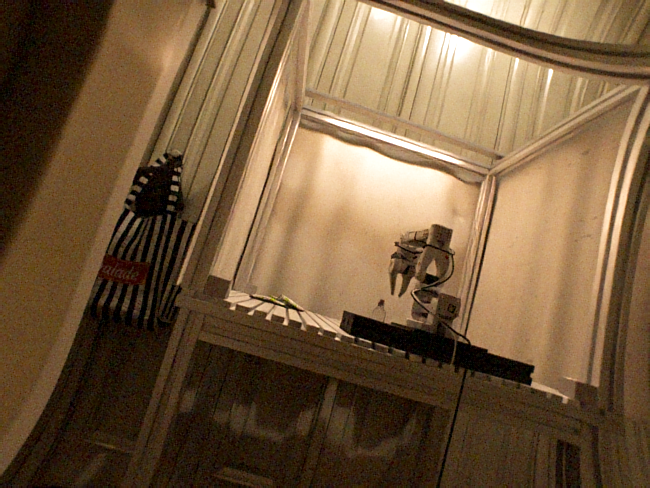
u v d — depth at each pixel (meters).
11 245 0.076
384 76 1.536
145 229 1.252
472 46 1.589
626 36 1.619
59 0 0.083
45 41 0.081
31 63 0.080
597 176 0.870
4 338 0.082
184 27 0.456
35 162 0.077
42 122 0.079
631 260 0.689
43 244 0.084
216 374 1.131
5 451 0.383
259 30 1.513
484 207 1.316
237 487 1.250
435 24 0.749
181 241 1.260
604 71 0.770
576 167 0.935
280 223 1.292
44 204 0.080
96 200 0.100
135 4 0.091
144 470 0.566
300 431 1.294
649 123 0.733
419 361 0.622
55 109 0.079
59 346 0.394
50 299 0.092
